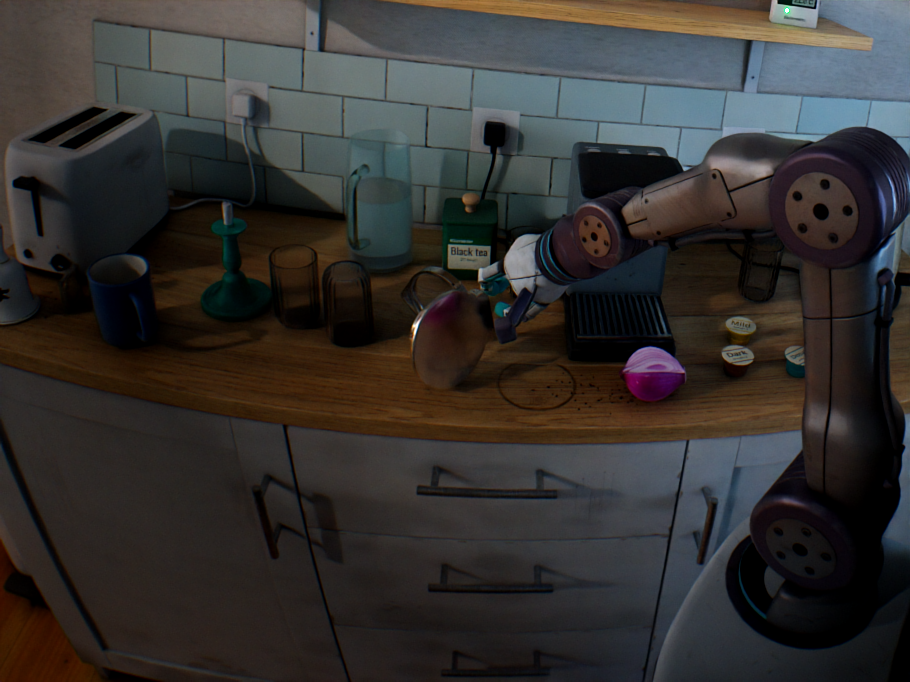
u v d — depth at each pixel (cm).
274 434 59.4
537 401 70.5
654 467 72.3
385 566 65.3
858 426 41.7
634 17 93.4
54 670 52.7
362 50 101.8
